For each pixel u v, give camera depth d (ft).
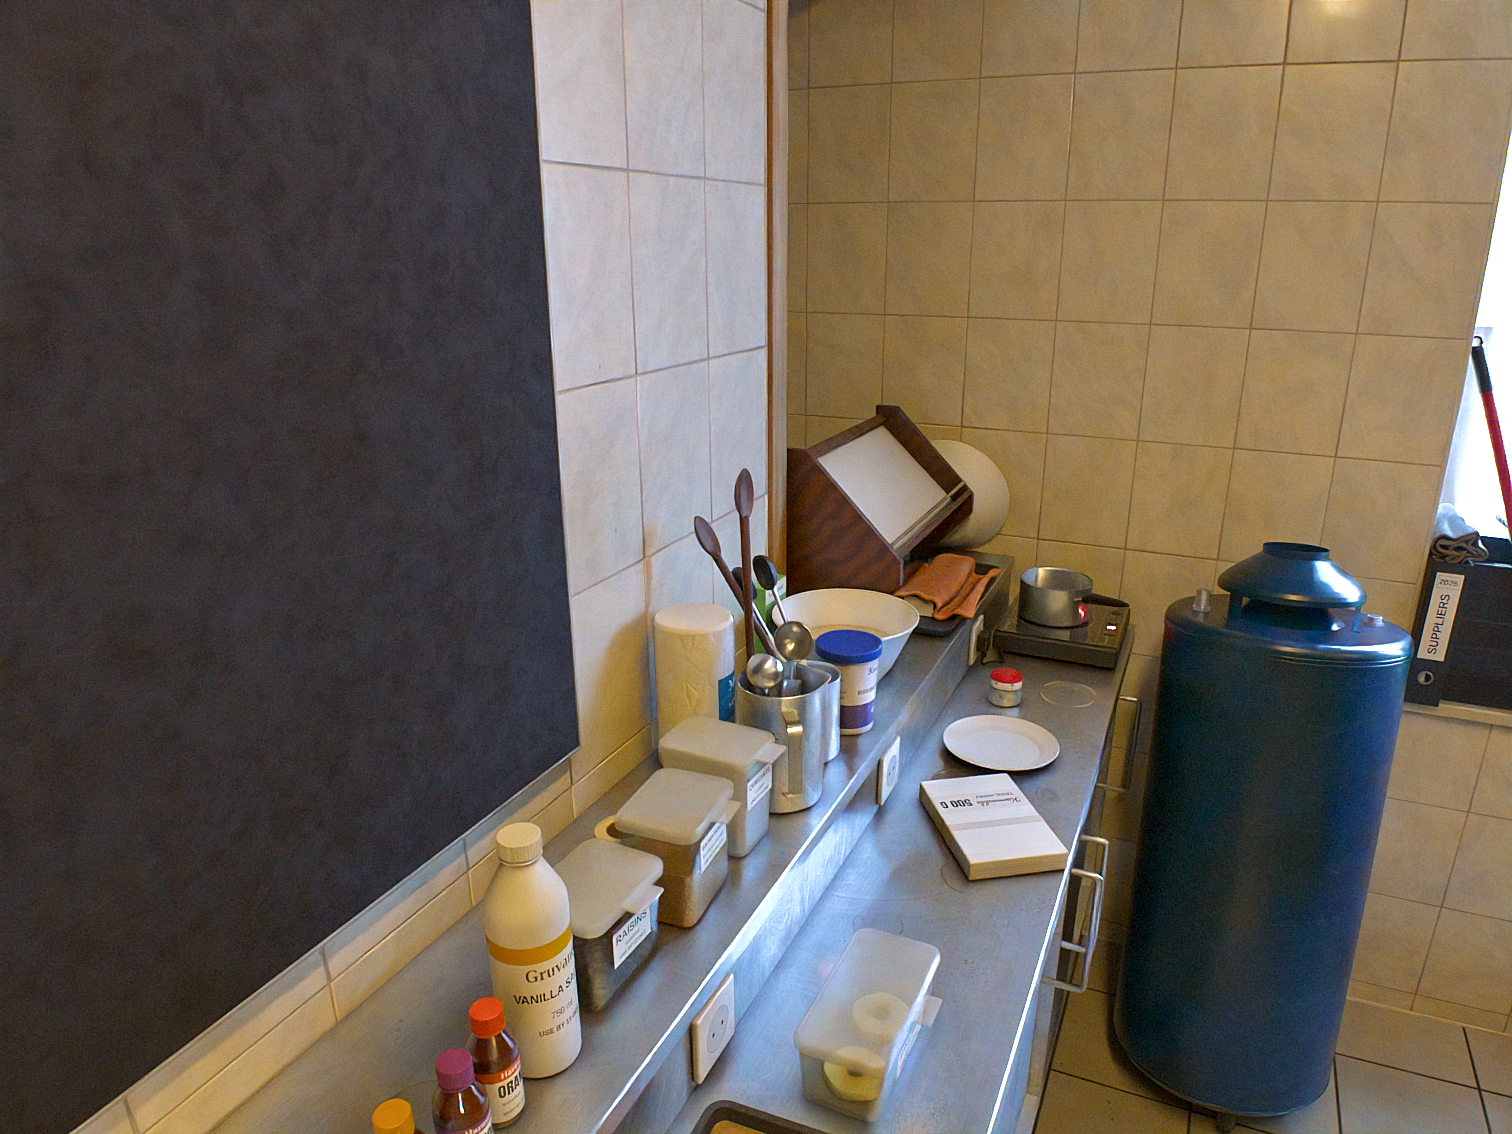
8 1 1.841
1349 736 5.733
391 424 2.941
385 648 3.042
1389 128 5.985
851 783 4.546
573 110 3.627
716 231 4.748
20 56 1.879
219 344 2.386
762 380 5.453
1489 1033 7.333
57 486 2.077
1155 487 7.239
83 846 2.229
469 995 3.242
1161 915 6.486
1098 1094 6.922
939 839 4.843
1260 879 5.983
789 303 8.002
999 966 3.980
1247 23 6.131
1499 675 6.612
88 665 2.192
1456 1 5.641
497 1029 2.666
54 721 2.135
